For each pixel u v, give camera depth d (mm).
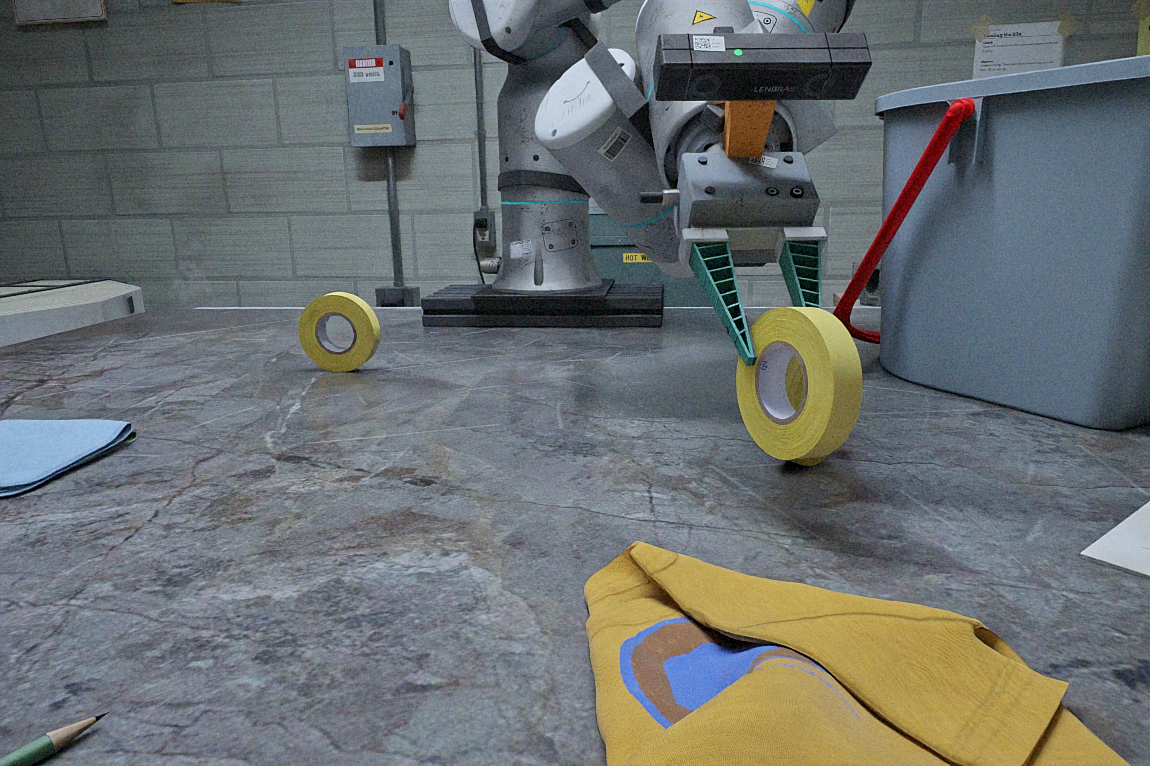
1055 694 274
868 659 280
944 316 685
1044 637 326
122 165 2433
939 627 298
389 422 646
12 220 2544
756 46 454
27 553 424
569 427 622
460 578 386
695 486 496
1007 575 377
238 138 2353
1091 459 527
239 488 510
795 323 411
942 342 691
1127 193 538
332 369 828
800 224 489
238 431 631
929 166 654
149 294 2531
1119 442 559
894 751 232
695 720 194
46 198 2503
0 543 437
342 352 822
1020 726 260
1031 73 574
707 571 344
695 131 528
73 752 271
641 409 667
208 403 717
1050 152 580
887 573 381
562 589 373
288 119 2314
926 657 288
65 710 294
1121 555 389
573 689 299
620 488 495
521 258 1064
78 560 414
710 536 425
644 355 876
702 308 1192
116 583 389
